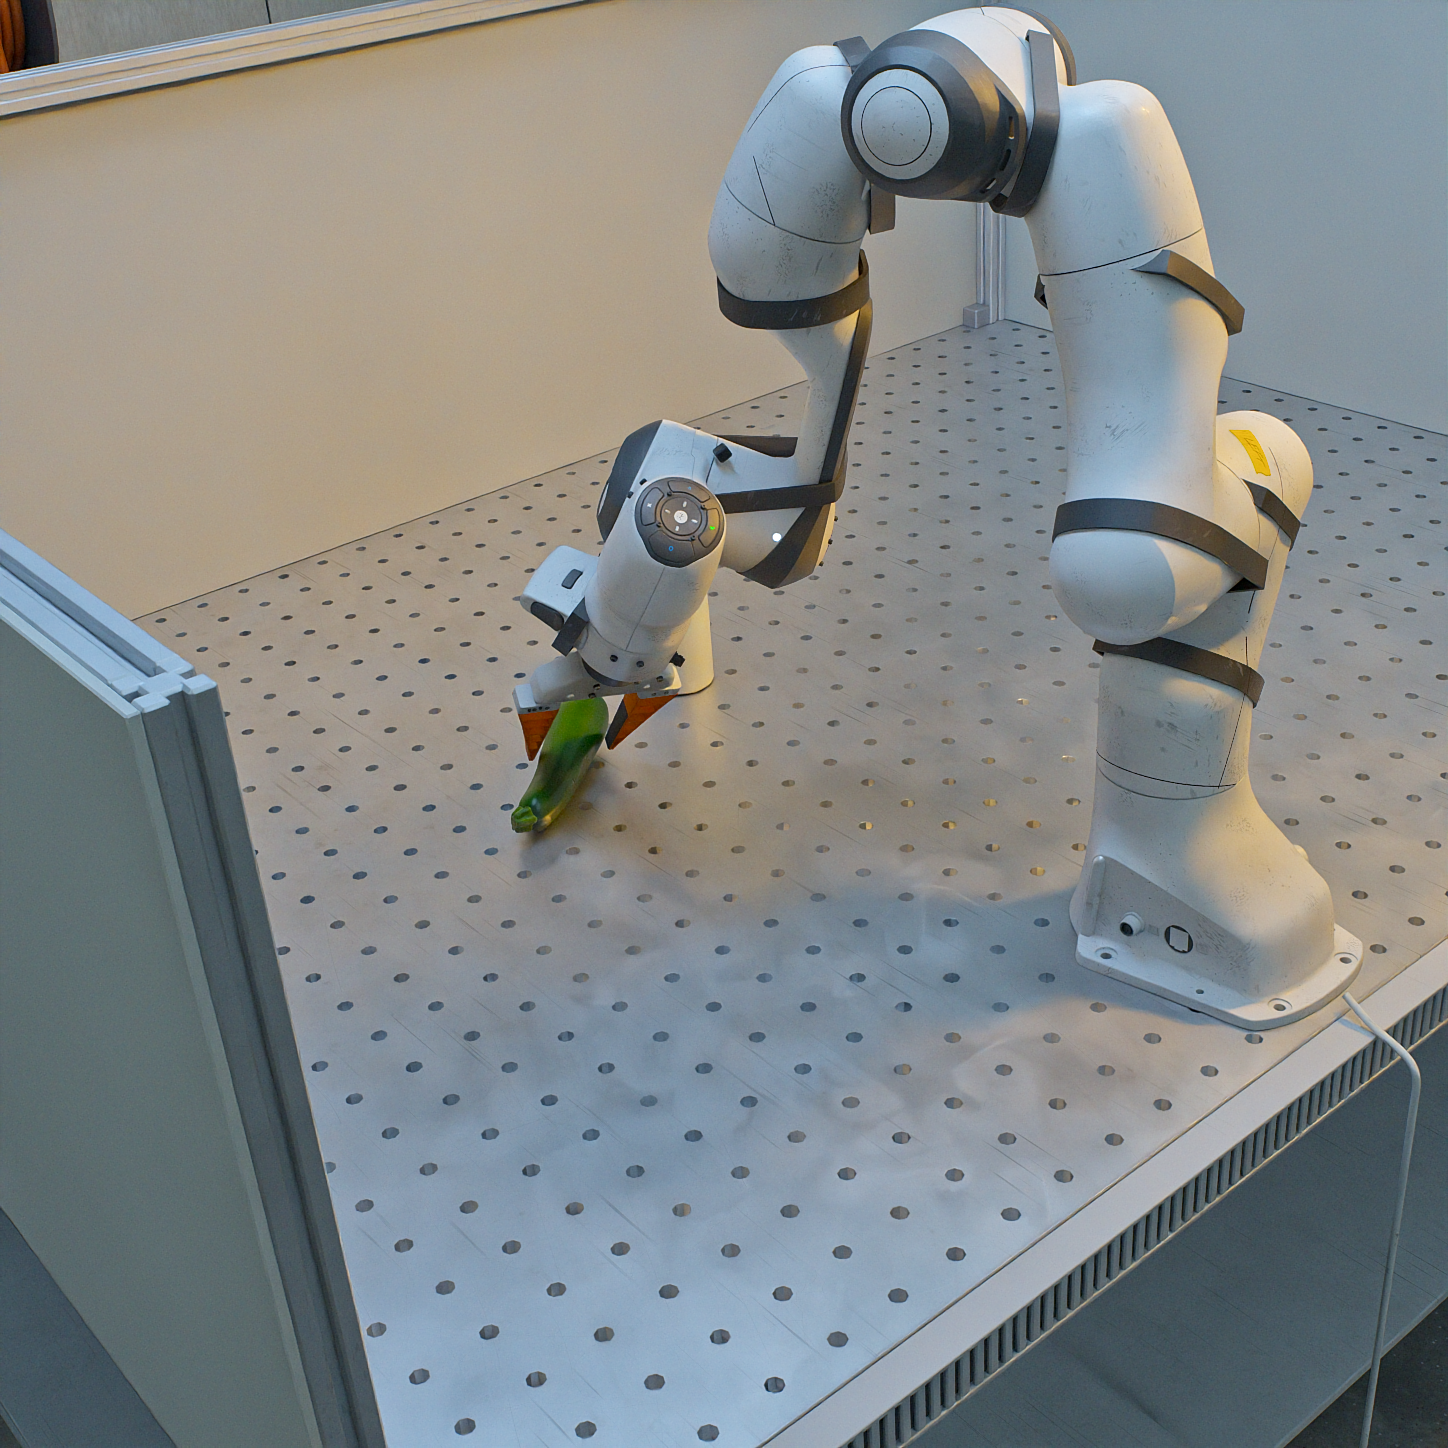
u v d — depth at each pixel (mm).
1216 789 1379
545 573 1546
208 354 2041
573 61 2206
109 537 2041
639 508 1419
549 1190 1272
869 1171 1268
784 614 1998
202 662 1991
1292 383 2443
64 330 1932
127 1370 1144
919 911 1520
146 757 677
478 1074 1382
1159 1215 1245
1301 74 2272
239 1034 746
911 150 1200
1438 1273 1872
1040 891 1533
